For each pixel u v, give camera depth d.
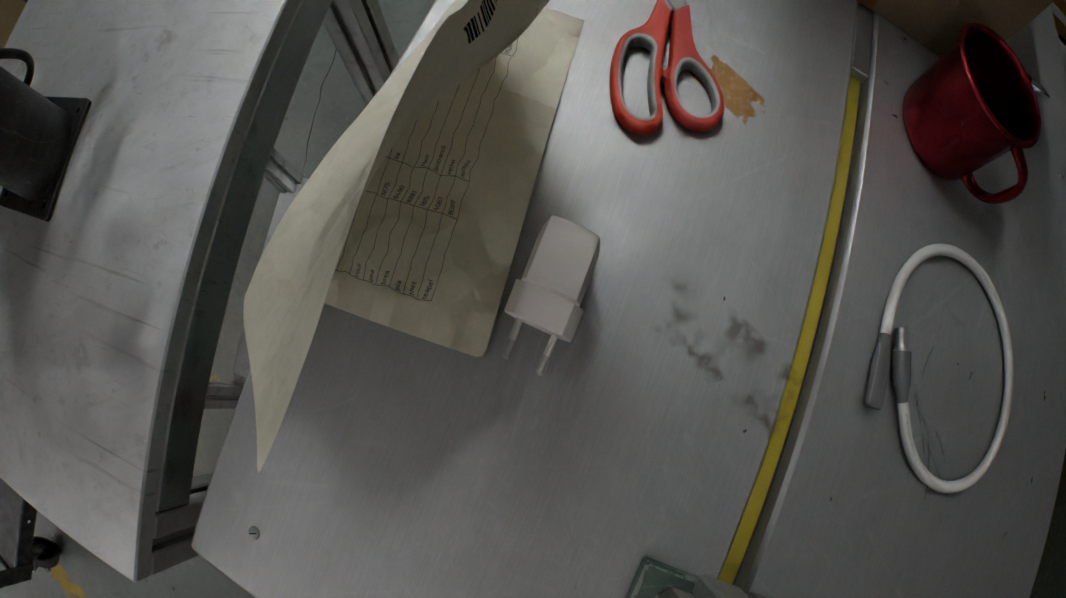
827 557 0.244
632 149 0.288
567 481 0.254
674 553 0.246
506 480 0.254
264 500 0.249
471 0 0.126
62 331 0.233
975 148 0.241
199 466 0.967
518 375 0.264
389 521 0.249
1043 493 0.245
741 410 0.260
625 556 0.246
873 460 0.254
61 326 0.234
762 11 0.310
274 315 0.203
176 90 0.263
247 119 0.271
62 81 0.268
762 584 0.242
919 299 0.273
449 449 0.256
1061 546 0.395
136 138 0.257
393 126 0.135
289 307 0.193
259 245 1.061
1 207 0.250
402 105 0.131
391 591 0.241
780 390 0.262
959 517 0.245
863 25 0.316
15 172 0.215
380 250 0.274
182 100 0.261
